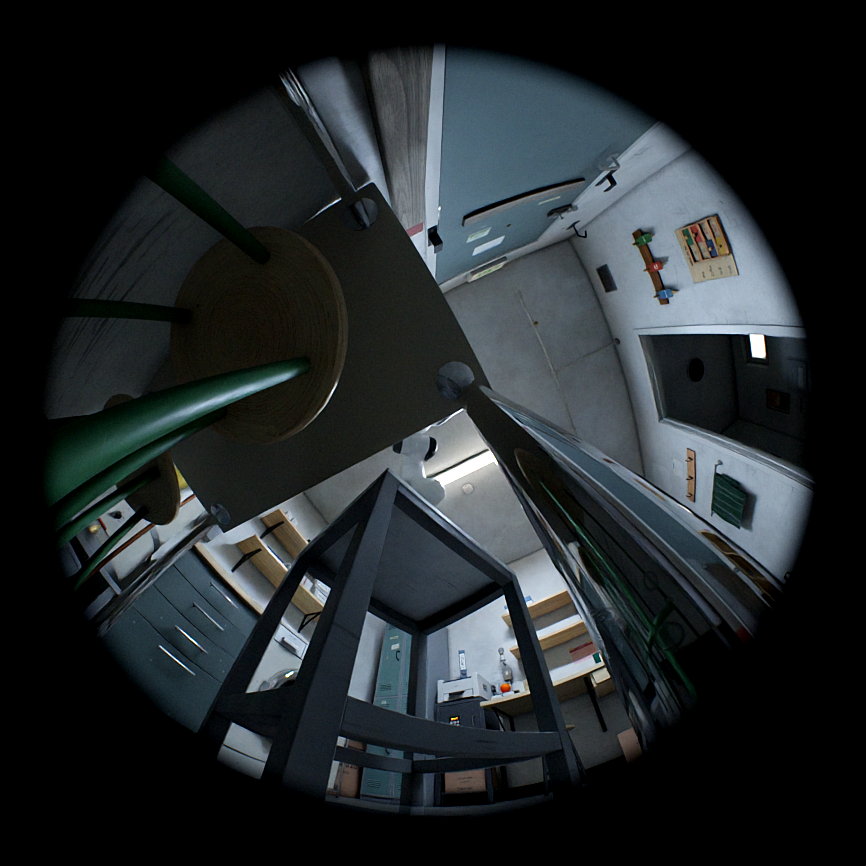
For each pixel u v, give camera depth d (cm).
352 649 18.4
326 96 17.9
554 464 7.9
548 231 138.2
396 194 45.3
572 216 123.2
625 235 124.0
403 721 14.9
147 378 57.0
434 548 58.6
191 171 17.8
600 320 202.9
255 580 154.6
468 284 199.2
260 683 73.6
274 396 29.6
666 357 208.7
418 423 60.2
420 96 18.5
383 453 246.0
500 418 14.6
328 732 10.7
